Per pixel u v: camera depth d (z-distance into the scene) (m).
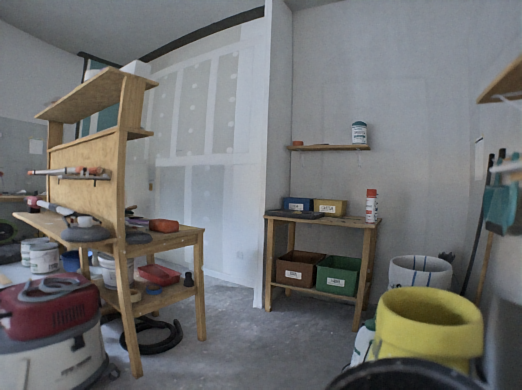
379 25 1.972
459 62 1.676
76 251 1.886
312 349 1.527
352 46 2.116
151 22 2.484
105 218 1.142
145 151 3.493
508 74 0.641
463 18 1.650
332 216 2.082
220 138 2.798
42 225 1.136
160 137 3.317
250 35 2.587
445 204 1.796
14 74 2.529
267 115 2.051
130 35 2.703
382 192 2.060
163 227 1.347
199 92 2.955
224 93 2.766
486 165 1.305
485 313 1.131
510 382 0.936
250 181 2.618
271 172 2.149
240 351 1.492
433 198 1.847
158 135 3.339
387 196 2.040
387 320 0.779
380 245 2.072
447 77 1.730
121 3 2.123
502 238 1.033
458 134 1.721
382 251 2.063
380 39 1.981
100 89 1.154
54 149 1.574
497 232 0.900
